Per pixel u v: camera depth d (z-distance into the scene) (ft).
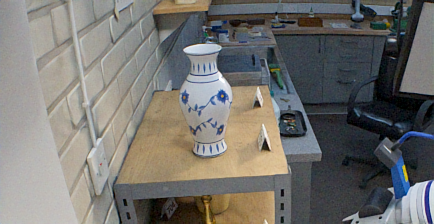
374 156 12.009
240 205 4.421
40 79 1.800
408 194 2.176
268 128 3.779
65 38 2.078
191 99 2.973
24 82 1.558
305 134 6.164
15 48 1.455
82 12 2.314
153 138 3.600
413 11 2.121
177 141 3.551
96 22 2.620
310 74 13.357
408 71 2.697
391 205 2.286
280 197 3.223
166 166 3.198
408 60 2.578
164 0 5.136
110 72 2.976
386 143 2.106
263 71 8.853
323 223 9.389
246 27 12.304
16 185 1.502
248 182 3.119
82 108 2.399
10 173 1.454
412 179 11.030
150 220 4.282
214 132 3.186
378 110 10.514
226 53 10.581
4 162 1.407
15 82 1.478
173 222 4.156
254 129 3.757
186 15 4.840
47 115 1.807
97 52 2.663
